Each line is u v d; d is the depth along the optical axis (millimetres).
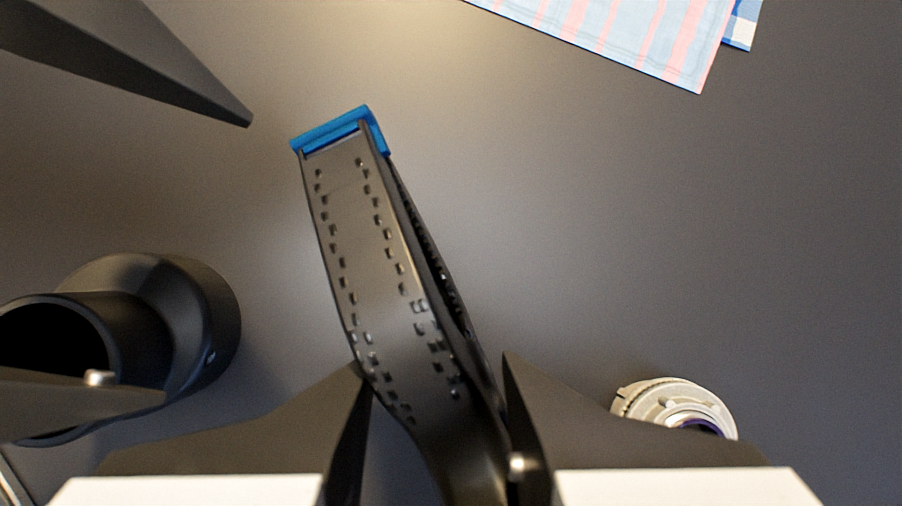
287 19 266
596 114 271
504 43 270
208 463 80
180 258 242
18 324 189
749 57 276
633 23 271
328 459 81
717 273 270
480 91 269
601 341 266
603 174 270
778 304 271
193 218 259
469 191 266
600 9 270
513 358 131
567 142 270
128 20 113
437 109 267
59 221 256
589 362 265
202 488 72
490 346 264
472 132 268
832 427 270
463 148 267
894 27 280
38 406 101
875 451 270
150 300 216
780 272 272
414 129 266
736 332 270
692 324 269
